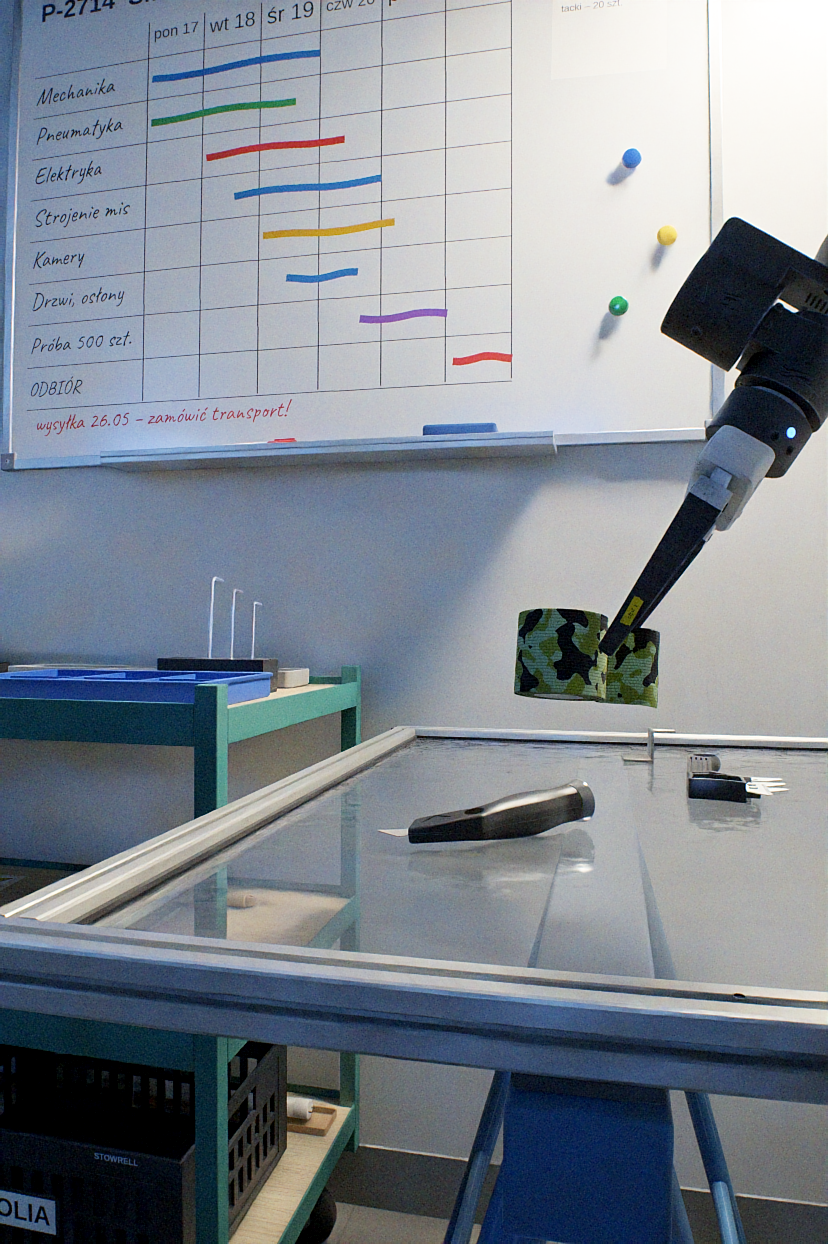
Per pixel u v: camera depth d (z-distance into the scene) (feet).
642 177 4.148
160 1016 1.148
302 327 4.536
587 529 4.241
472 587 4.367
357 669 4.253
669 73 4.120
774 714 4.042
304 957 1.166
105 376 4.796
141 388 4.745
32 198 4.911
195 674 3.592
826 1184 3.974
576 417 4.216
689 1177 4.115
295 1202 3.518
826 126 3.995
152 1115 3.983
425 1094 4.410
